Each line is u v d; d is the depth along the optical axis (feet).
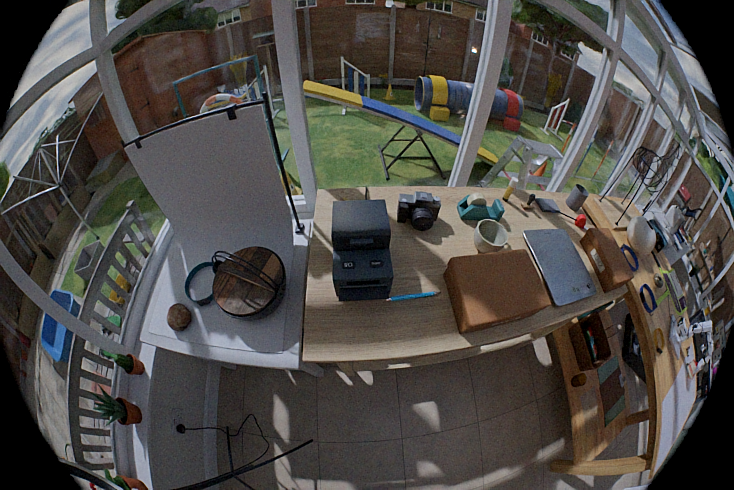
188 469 1.622
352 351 1.506
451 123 10.691
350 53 13.362
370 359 1.472
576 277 1.729
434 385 3.633
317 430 3.105
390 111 6.353
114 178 8.984
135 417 1.261
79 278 4.391
